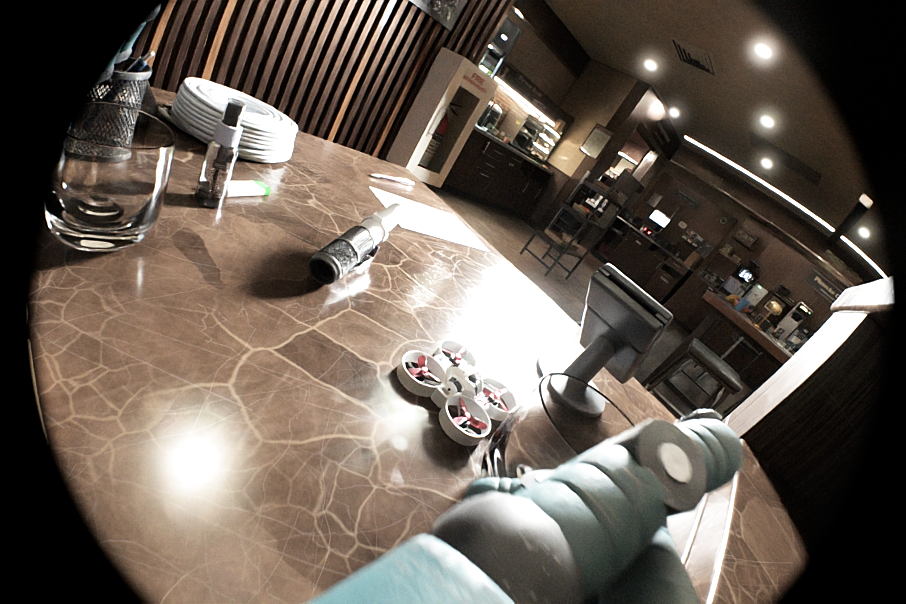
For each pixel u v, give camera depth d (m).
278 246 0.363
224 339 0.241
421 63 1.768
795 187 4.752
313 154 0.652
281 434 0.211
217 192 0.345
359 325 0.333
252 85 1.430
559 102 5.859
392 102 1.829
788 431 0.308
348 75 1.610
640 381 3.076
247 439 0.197
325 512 0.189
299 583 0.156
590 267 6.221
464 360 0.377
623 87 5.222
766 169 4.999
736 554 0.171
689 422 0.077
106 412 0.163
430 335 0.381
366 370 0.292
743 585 0.152
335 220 0.480
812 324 5.538
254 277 0.308
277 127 0.483
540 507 0.051
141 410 0.175
